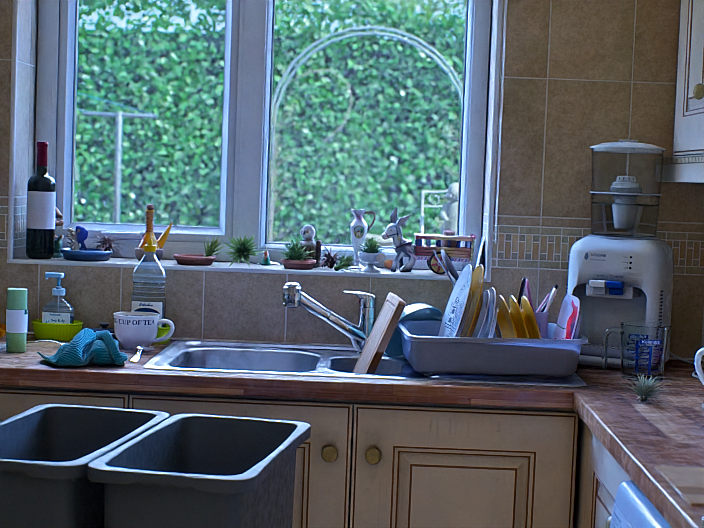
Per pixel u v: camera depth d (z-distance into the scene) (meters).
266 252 3.498
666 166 3.210
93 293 3.394
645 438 2.291
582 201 3.348
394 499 2.848
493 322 2.971
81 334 2.911
